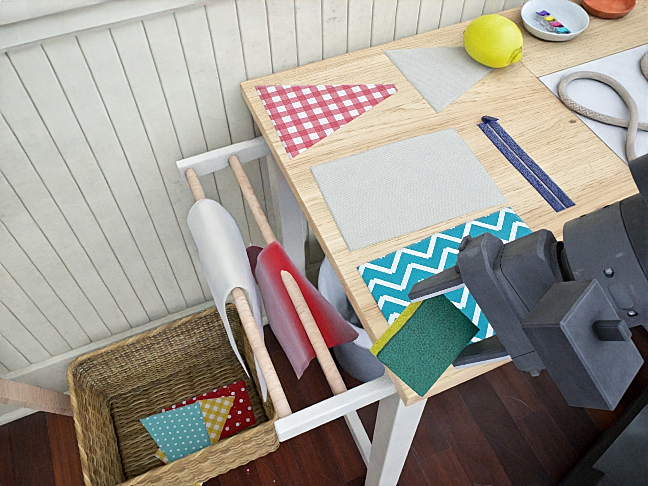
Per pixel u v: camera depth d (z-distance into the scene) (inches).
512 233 27.56
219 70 34.31
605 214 15.66
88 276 43.33
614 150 30.89
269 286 31.87
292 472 49.37
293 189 30.11
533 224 27.93
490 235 18.02
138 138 35.64
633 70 34.96
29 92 30.55
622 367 13.66
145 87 33.15
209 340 52.38
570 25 37.61
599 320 13.32
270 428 44.20
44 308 44.05
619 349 13.71
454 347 19.61
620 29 37.50
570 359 13.29
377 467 38.26
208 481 48.99
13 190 34.91
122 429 51.43
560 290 14.19
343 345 48.81
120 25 29.81
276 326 34.55
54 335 47.05
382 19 36.34
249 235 47.65
